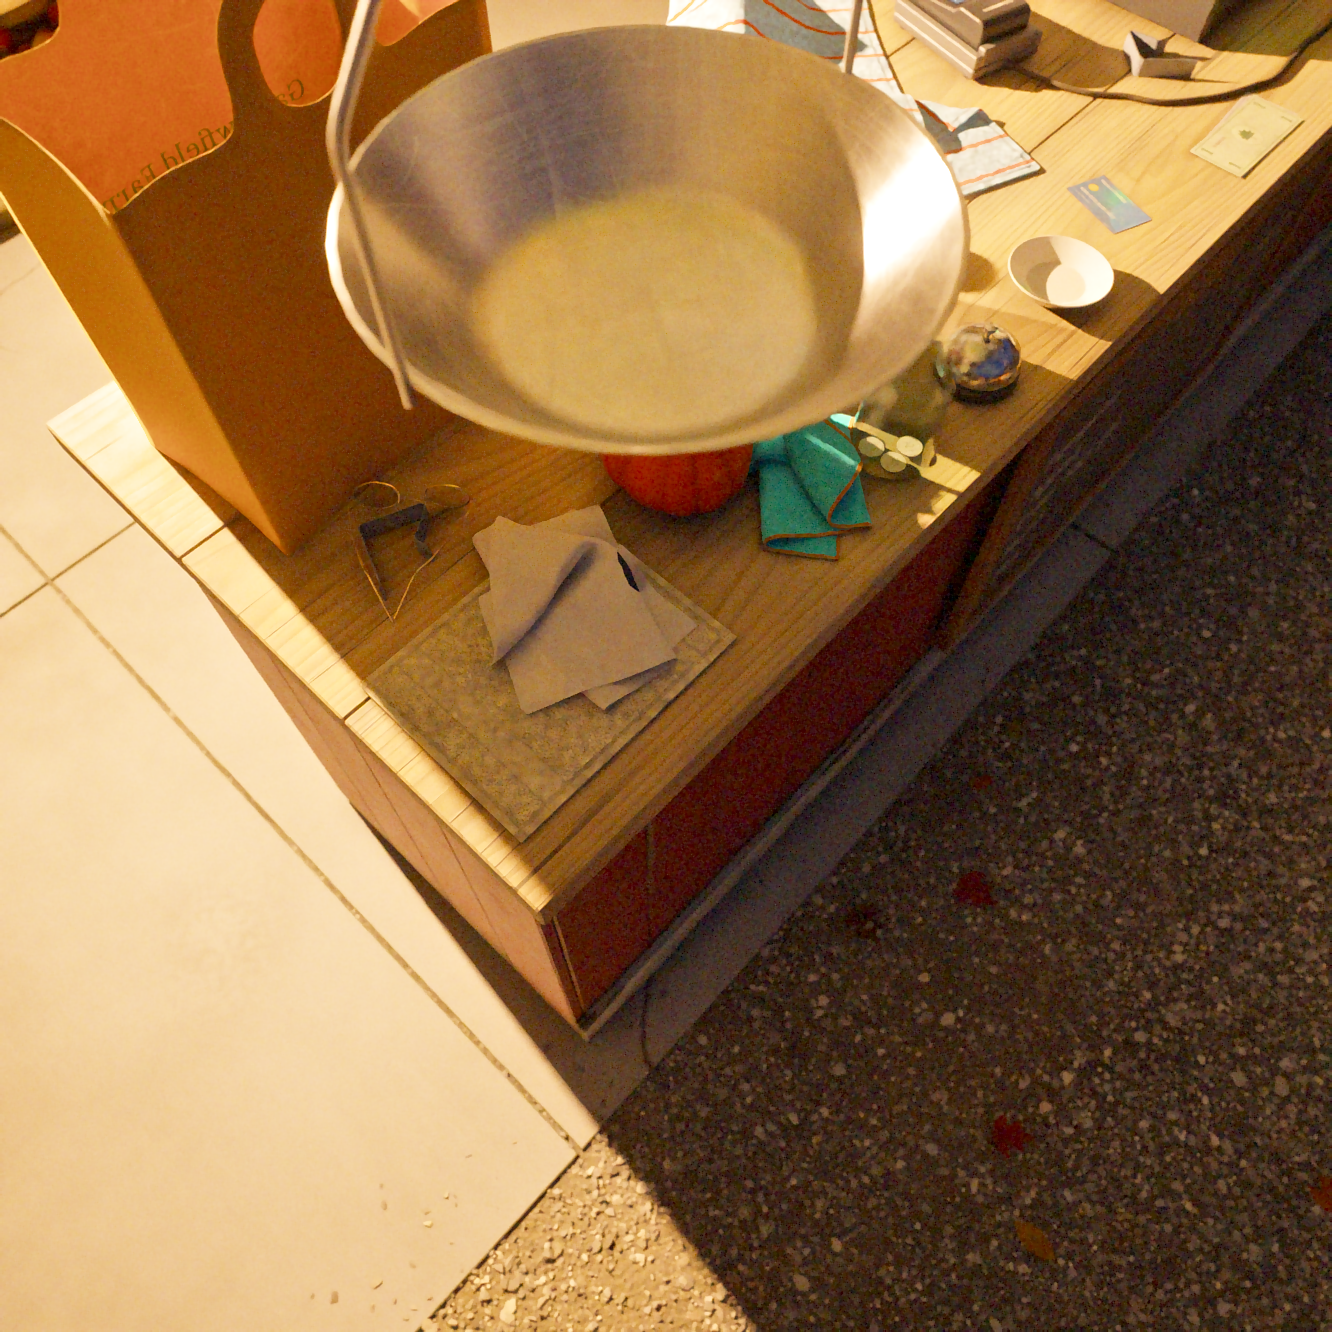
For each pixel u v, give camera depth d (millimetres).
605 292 629
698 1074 1614
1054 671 1952
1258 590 2037
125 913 1724
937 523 985
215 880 1752
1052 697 1926
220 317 752
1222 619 2007
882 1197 1533
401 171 593
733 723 879
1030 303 1110
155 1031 1635
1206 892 1752
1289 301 2412
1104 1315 1460
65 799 1820
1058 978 1684
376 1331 1445
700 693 888
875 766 1853
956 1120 1583
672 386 593
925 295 544
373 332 514
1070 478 1652
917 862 1776
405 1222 1510
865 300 590
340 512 977
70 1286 1467
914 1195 1534
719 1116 1586
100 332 874
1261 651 1974
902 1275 1484
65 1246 1491
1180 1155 1559
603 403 587
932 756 1863
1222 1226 1509
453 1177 1539
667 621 912
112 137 810
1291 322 2380
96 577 2040
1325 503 2134
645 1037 1634
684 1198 1532
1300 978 1679
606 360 602
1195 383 2031
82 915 1722
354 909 1736
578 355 604
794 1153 1558
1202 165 1222
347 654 905
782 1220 1518
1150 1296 1471
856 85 609
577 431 568
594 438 561
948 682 1933
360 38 369
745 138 645
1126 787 1835
